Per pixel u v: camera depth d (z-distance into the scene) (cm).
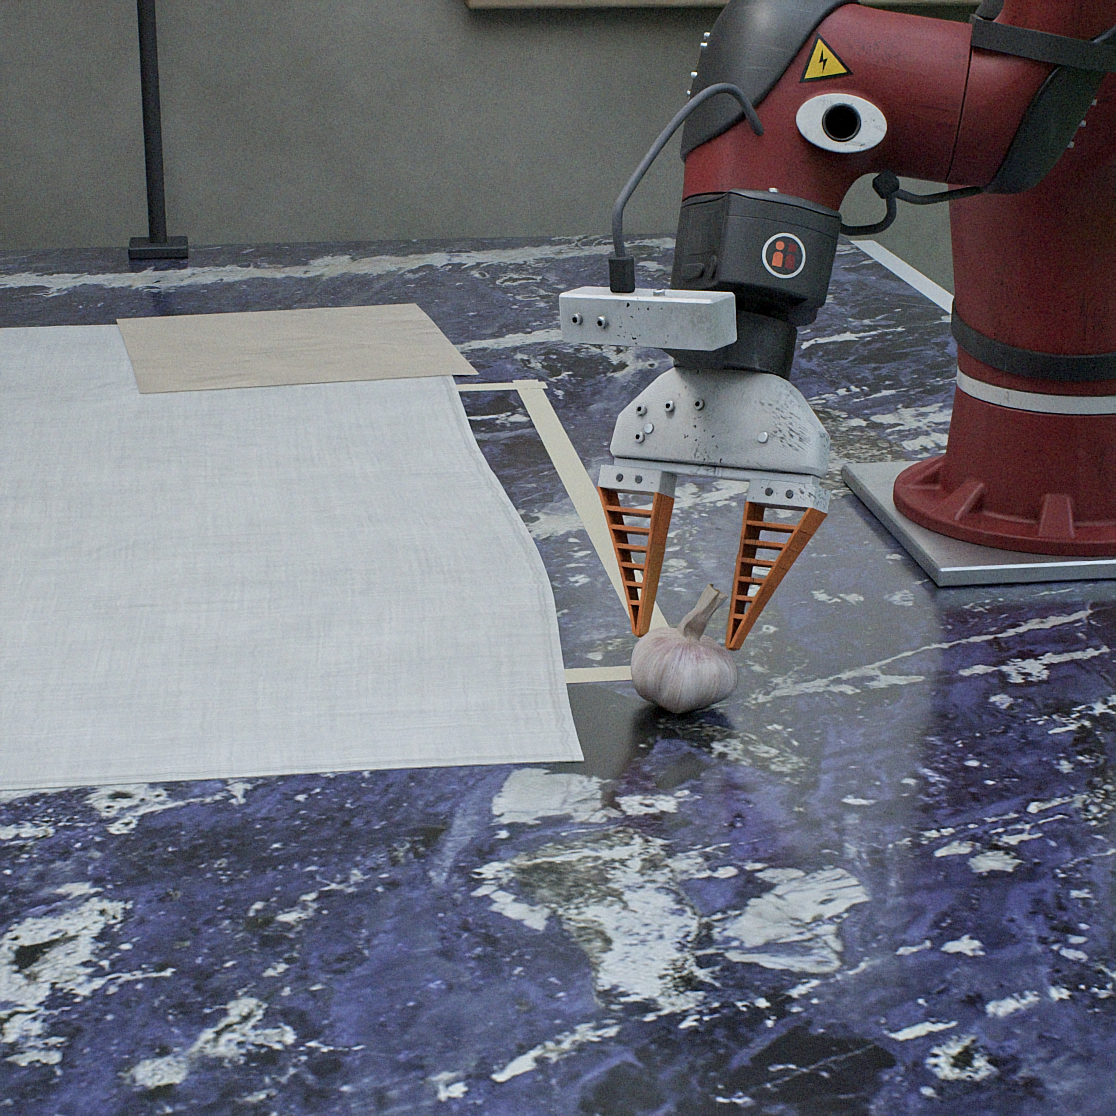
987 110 117.1
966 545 141.8
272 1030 88.9
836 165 118.8
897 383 184.9
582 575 140.0
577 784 110.9
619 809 108.2
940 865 102.7
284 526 148.7
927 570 140.0
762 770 112.5
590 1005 90.9
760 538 147.0
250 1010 90.4
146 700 120.4
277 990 91.9
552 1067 86.5
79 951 94.9
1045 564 138.6
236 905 98.8
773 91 117.4
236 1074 85.9
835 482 158.8
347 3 248.5
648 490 121.5
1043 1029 89.2
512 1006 90.8
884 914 98.2
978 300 141.6
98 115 249.0
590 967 93.8
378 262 230.6
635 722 118.2
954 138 118.0
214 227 254.6
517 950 95.1
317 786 110.6
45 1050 87.4
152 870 102.0
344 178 254.7
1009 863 102.9
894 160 119.8
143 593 136.2
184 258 232.3
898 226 264.7
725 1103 84.1
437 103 253.3
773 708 120.1
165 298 214.4
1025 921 97.6
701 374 120.1
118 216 252.9
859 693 122.1
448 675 123.9
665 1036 88.6
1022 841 105.0
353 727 117.2
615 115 256.3
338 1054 87.3
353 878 101.3
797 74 117.5
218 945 95.4
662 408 121.1
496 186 257.2
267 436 169.0
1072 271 137.6
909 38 117.9
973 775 112.0
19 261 230.8
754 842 104.9
